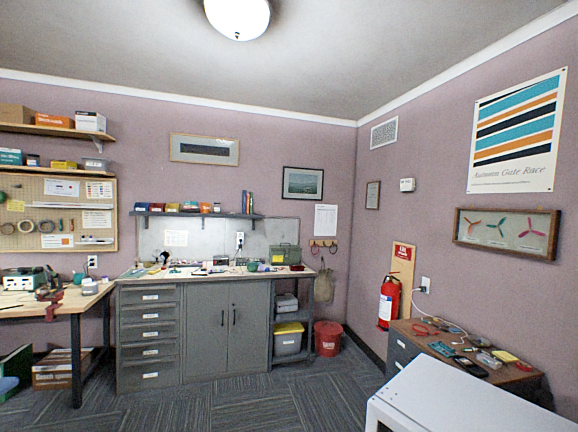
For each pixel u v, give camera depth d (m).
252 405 1.858
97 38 1.488
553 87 1.163
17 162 1.917
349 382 2.143
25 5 1.248
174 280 1.917
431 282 1.804
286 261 2.433
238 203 2.524
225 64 1.714
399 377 0.975
